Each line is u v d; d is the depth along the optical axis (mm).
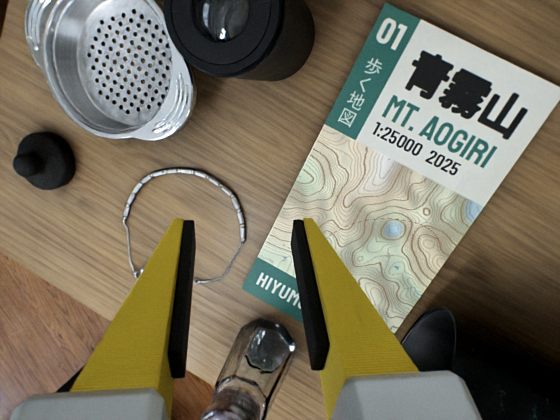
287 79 262
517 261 260
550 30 223
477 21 230
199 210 303
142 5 268
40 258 351
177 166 297
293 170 278
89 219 328
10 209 344
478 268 267
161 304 60
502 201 252
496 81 231
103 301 348
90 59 288
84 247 337
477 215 253
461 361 205
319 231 78
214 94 276
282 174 280
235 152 284
